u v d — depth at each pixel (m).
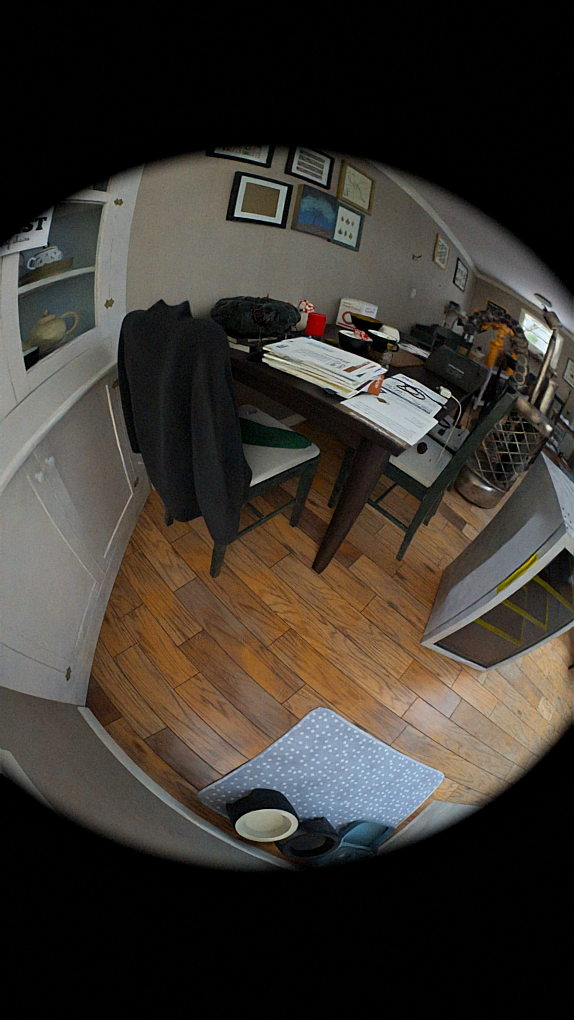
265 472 0.955
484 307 2.766
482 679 0.892
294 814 0.407
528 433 1.164
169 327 0.467
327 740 0.767
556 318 0.505
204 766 0.660
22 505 0.526
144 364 0.571
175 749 0.694
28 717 0.335
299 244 0.904
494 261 1.286
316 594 1.194
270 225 0.716
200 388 0.500
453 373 1.053
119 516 1.146
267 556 1.295
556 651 0.889
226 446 0.590
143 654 0.939
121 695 0.805
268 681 0.934
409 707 0.851
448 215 0.780
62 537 0.729
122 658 0.909
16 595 0.492
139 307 0.771
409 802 0.472
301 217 0.716
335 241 0.947
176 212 0.482
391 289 1.574
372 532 1.440
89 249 0.425
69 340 0.565
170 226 0.534
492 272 1.762
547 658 0.875
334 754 0.722
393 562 1.330
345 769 0.667
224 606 1.121
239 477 0.679
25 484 0.529
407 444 0.630
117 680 0.843
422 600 1.199
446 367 1.061
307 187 0.529
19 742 0.214
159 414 0.654
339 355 0.792
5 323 0.267
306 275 1.103
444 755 0.640
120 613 1.032
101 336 0.674
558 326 0.531
